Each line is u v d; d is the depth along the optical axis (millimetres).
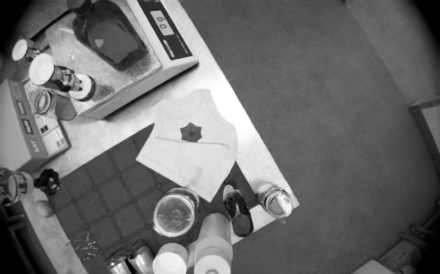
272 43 1512
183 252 506
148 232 549
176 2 591
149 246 546
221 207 553
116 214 552
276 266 1410
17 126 483
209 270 318
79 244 545
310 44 1512
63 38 480
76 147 564
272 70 1498
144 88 532
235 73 1497
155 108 569
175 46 528
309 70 1499
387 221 1427
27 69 580
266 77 1495
